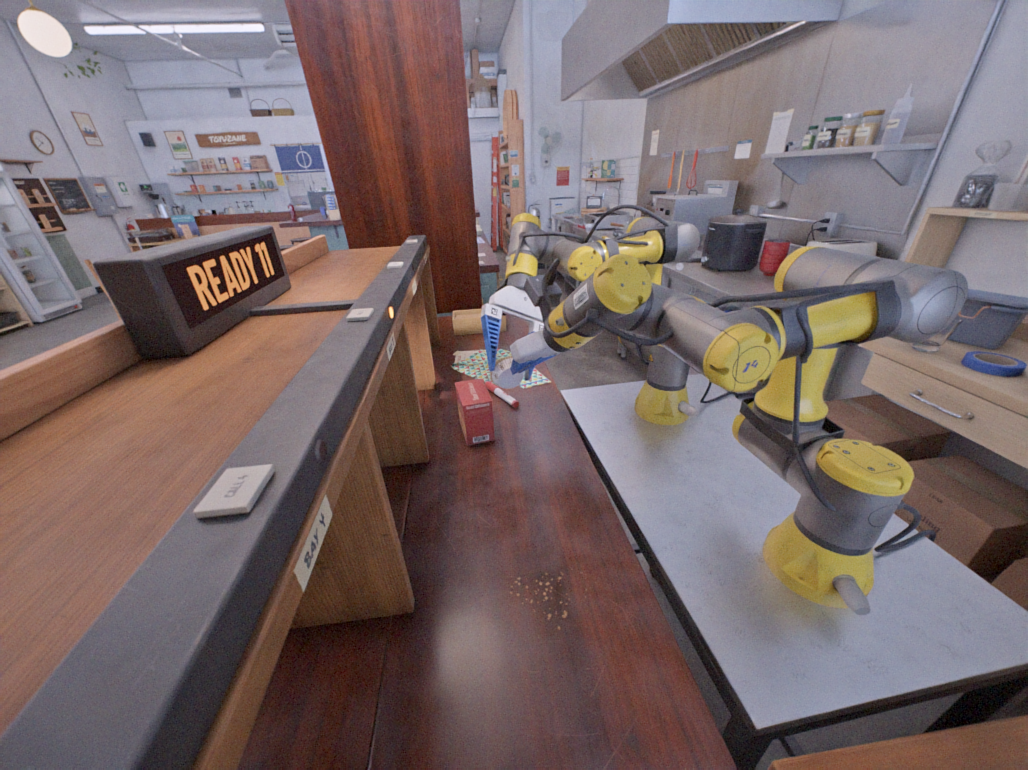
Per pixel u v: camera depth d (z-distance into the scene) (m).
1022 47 1.290
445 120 1.245
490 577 0.557
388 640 0.487
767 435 0.578
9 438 0.332
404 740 0.400
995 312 1.139
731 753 0.473
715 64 2.689
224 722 0.150
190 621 0.153
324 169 7.843
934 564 0.580
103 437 0.327
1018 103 1.311
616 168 4.653
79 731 0.123
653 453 0.832
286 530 0.214
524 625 0.496
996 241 1.396
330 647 0.483
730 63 2.604
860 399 1.661
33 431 0.340
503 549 0.598
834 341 0.398
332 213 4.287
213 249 0.536
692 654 1.303
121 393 0.397
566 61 3.396
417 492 0.715
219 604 0.159
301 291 0.743
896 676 0.457
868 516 0.474
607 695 0.427
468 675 0.449
